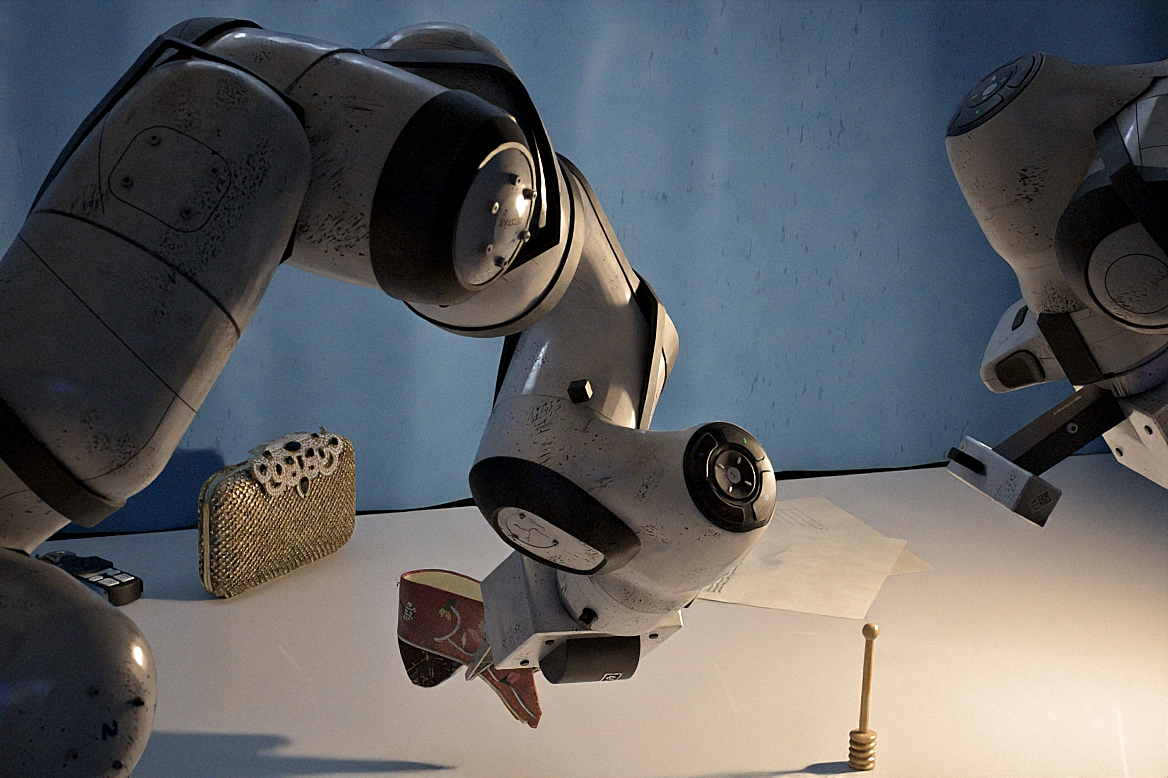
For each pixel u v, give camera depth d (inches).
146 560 93.95
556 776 77.83
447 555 95.14
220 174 48.39
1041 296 62.52
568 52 96.96
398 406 98.57
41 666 43.51
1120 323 57.90
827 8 100.18
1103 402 63.79
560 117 97.57
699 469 65.00
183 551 94.90
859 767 78.66
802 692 84.15
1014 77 60.73
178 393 48.06
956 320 105.19
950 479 104.57
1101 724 82.33
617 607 69.05
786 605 91.21
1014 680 85.48
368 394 98.31
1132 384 63.31
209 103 48.81
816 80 100.89
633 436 65.62
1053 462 63.70
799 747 80.17
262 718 81.27
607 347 67.01
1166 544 98.02
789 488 103.07
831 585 93.06
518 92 56.47
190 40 53.39
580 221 60.11
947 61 101.86
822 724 81.83
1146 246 56.46
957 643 88.36
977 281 105.07
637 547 66.19
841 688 84.53
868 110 101.52
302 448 91.73
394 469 99.21
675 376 101.94
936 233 103.69
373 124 51.39
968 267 104.75
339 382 97.96
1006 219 61.36
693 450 65.20
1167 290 56.80
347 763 78.34
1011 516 100.57
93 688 43.79
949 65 101.95
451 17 95.47
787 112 100.81
